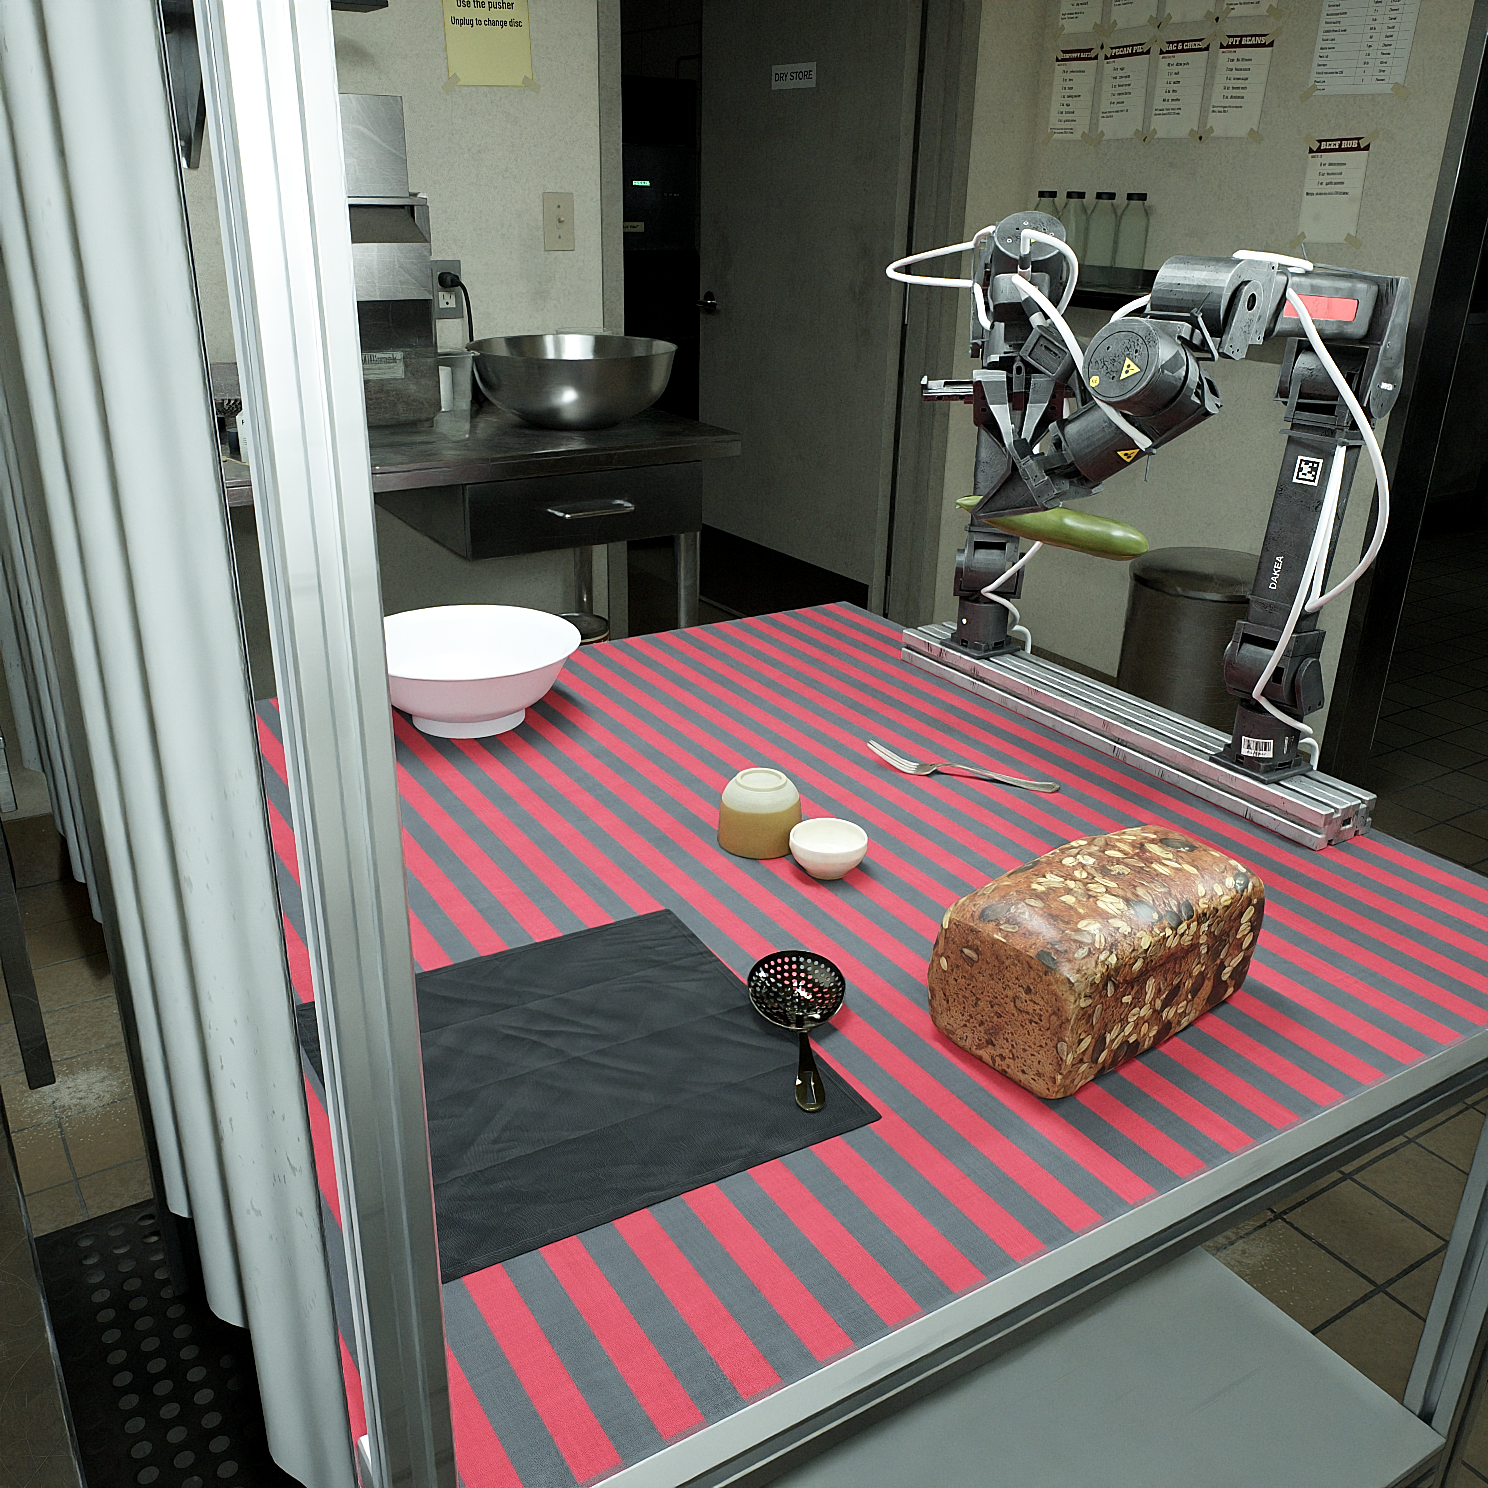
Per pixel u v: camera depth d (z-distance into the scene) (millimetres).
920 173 3421
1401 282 1130
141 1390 1590
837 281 3684
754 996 994
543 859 1212
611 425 2554
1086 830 1288
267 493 408
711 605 4591
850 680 1662
